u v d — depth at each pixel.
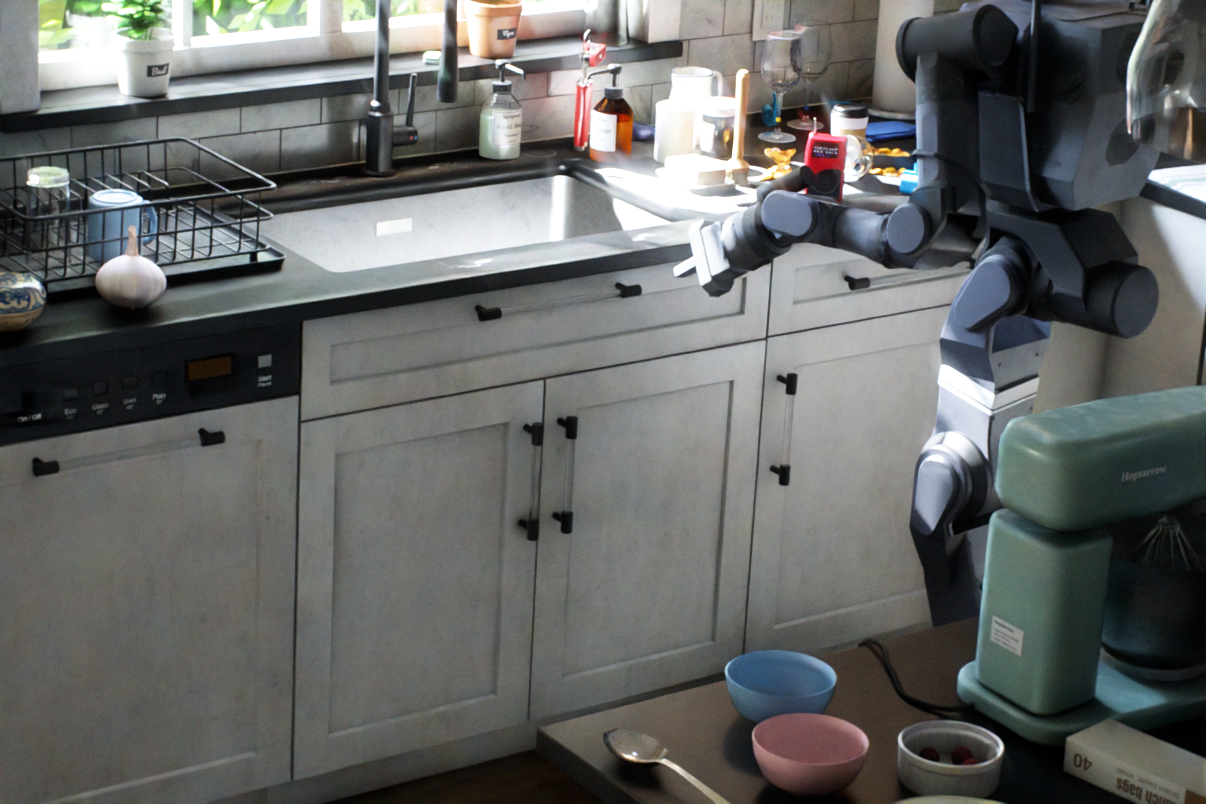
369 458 4.815
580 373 4.996
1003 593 3.325
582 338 4.987
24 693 4.584
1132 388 5.654
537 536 4.991
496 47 5.449
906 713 3.386
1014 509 3.295
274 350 4.645
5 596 4.515
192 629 4.722
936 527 4.887
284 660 4.831
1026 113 4.566
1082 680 3.329
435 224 5.340
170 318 4.519
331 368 4.723
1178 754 3.233
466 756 5.212
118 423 4.528
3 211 4.979
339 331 4.702
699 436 5.193
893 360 5.399
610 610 5.197
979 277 4.735
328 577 4.830
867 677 3.469
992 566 3.333
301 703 4.875
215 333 4.548
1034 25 4.497
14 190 4.775
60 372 4.446
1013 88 4.549
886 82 5.839
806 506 5.385
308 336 4.673
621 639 5.231
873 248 4.550
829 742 3.241
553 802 5.112
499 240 5.427
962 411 4.865
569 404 5.002
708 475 5.232
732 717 3.354
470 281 4.785
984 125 4.632
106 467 4.538
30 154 4.836
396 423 4.815
